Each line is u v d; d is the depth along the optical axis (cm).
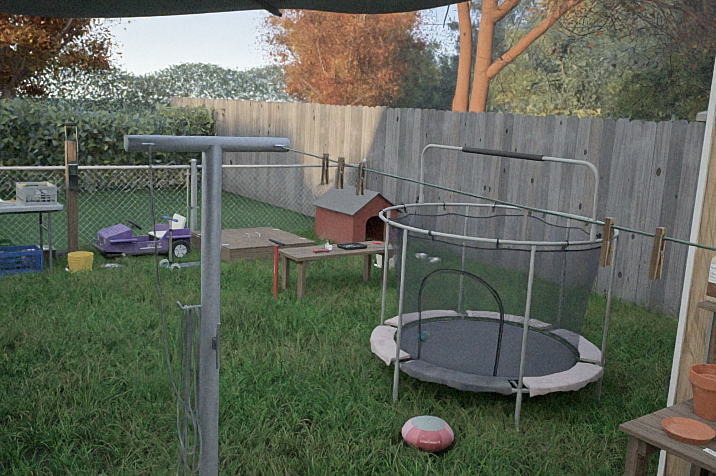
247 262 767.7
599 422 412.2
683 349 261.5
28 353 467.5
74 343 500.7
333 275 738.9
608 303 434.7
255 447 367.5
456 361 419.0
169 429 357.0
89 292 625.4
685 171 615.8
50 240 685.9
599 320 640.3
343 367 466.2
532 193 758.1
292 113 1163.6
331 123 1070.3
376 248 687.3
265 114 1240.6
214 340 177.8
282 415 394.4
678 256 626.4
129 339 511.2
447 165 865.2
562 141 721.2
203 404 182.6
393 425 395.2
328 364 482.1
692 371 233.0
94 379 446.6
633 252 662.9
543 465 363.0
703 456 205.8
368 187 1003.2
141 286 640.1
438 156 877.2
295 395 418.0
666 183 631.3
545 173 741.9
